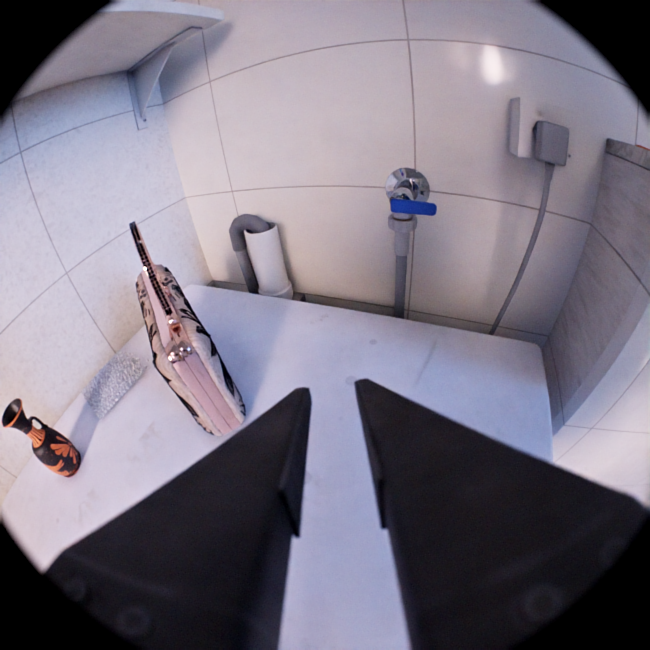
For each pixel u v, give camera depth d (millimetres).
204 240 541
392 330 353
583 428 242
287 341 358
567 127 164
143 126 340
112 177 327
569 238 270
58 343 294
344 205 386
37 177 208
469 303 403
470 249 350
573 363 268
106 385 311
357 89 270
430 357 312
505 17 136
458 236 347
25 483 181
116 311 394
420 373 296
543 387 251
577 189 229
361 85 265
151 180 399
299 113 316
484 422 237
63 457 196
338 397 286
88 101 230
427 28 186
